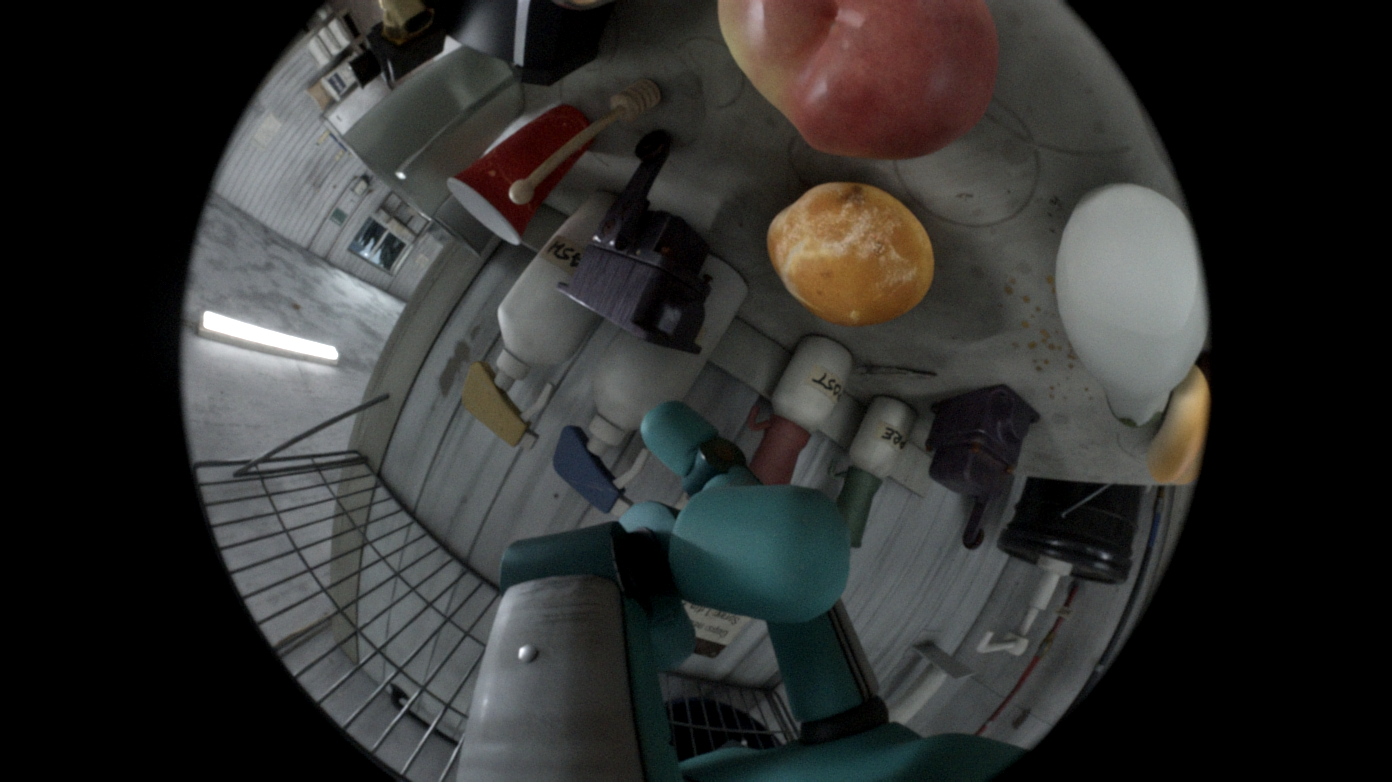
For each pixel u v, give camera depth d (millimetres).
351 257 2277
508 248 377
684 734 234
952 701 234
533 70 94
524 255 379
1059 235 59
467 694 221
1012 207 72
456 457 323
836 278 130
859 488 293
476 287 362
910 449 395
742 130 135
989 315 130
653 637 51
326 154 1051
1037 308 95
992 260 102
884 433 297
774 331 359
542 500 335
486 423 236
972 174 77
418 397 324
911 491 396
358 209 2016
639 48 103
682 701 250
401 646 213
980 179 76
